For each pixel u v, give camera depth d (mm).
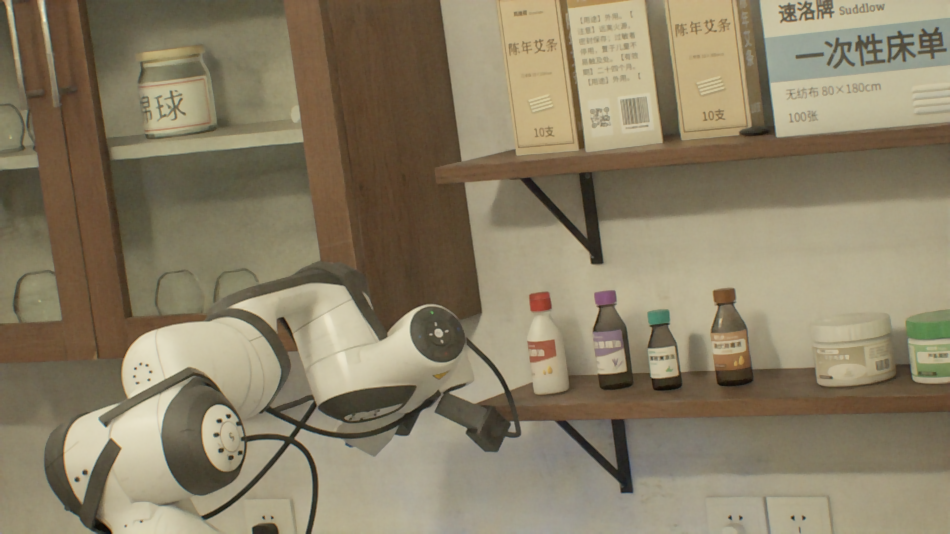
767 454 3515
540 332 3504
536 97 3471
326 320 3096
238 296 2971
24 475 4223
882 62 3148
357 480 3878
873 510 3447
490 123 3660
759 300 3485
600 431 3646
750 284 3488
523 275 3671
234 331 2895
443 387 3226
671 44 3373
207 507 4035
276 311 2999
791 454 3497
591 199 3588
